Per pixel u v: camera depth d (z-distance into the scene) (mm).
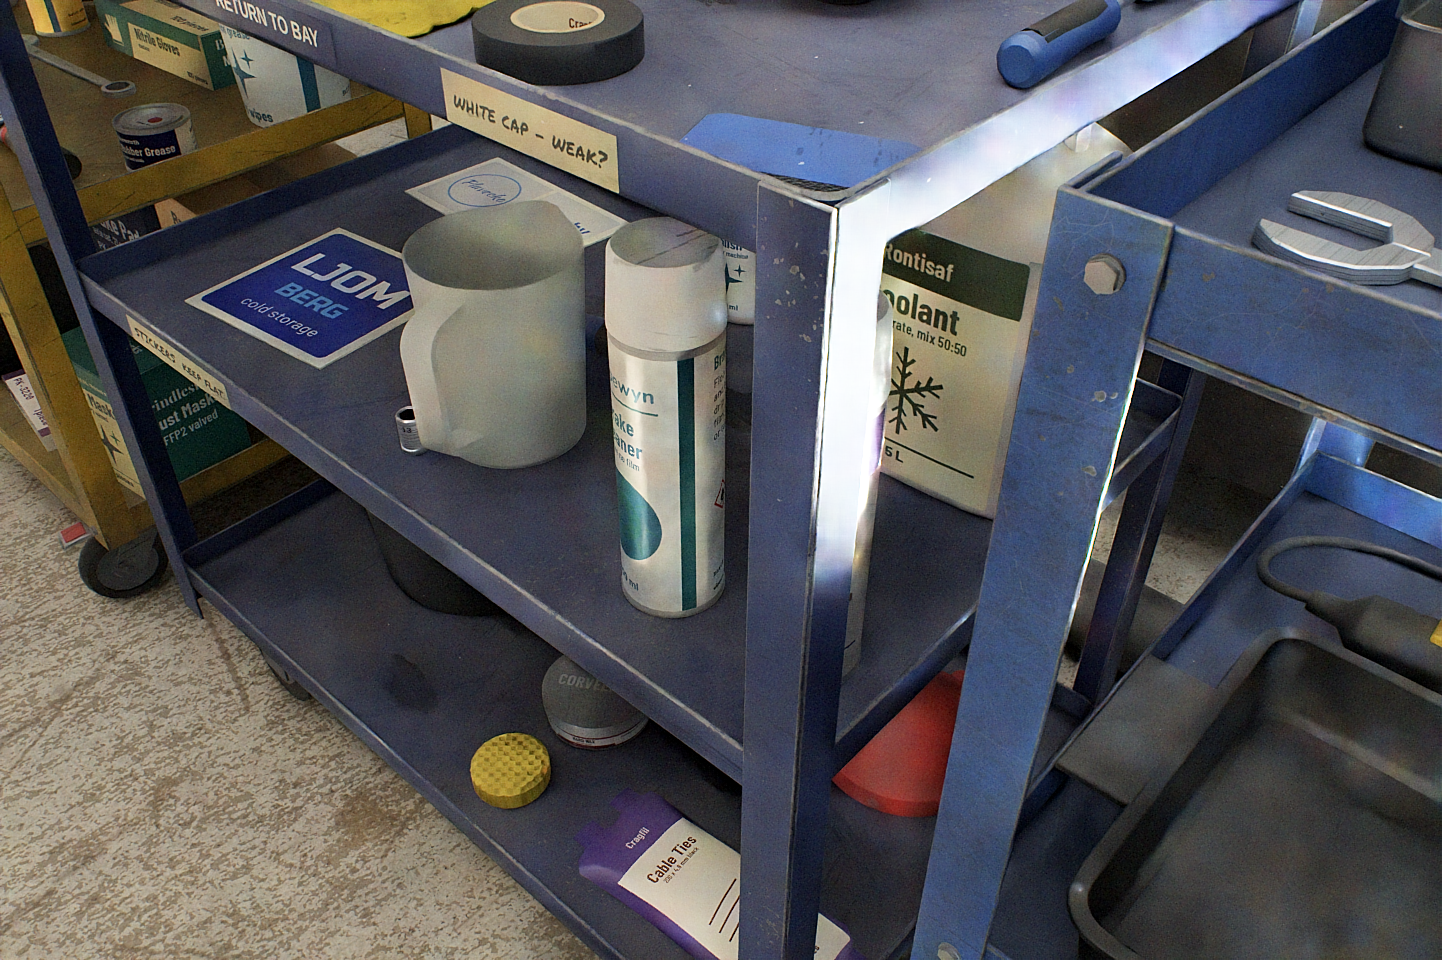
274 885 1161
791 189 424
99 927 1125
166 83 1454
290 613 1216
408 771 1036
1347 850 624
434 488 844
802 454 479
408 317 1018
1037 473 394
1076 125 535
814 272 428
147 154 1236
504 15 600
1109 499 827
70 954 1104
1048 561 409
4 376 1556
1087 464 379
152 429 1161
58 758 1277
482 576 748
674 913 943
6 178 1247
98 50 1541
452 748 1085
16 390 1531
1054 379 372
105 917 1133
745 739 614
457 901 1148
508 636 1193
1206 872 613
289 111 1330
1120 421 363
